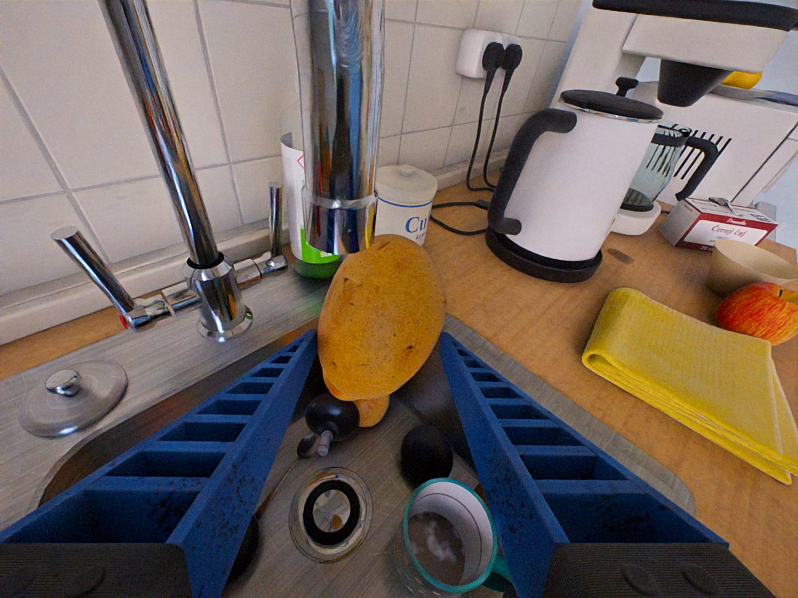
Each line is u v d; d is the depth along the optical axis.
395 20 0.442
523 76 0.742
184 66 0.311
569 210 0.421
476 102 0.668
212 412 0.099
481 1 0.533
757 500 0.270
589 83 0.543
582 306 0.438
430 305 0.149
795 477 0.289
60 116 0.272
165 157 0.220
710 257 0.590
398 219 0.436
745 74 0.723
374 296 0.142
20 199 0.281
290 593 0.304
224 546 0.071
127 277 0.341
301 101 0.086
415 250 0.154
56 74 0.259
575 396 0.327
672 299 0.475
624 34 0.492
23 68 0.246
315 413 0.371
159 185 0.349
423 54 0.506
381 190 0.420
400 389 0.456
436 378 0.392
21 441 0.237
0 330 0.288
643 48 0.482
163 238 0.380
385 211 0.435
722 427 0.296
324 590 0.308
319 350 0.160
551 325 0.402
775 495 0.275
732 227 0.570
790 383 0.375
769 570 0.233
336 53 0.075
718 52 0.435
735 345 0.382
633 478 0.074
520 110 0.814
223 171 0.388
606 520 0.072
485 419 0.097
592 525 0.072
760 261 0.492
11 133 0.258
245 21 0.326
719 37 0.429
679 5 0.442
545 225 0.442
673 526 0.065
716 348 0.376
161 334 0.322
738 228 0.569
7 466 0.225
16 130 0.259
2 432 0.240
